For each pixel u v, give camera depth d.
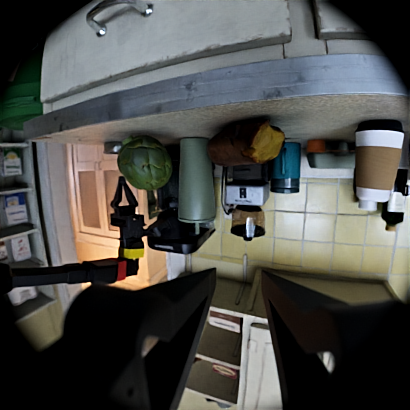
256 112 0.225
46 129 0.304
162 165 0.350
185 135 0.388
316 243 0.742
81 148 3.059
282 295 0.069
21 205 1.244
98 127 0.280
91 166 3.015
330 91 0.158
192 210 0.420
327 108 0.200
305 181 0.727
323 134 0.382
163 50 0.232
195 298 0.075
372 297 0.596
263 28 0.188
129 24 0.244
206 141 0.419
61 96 0.322
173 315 0.056
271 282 0.085
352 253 0.696
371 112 0.202
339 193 0.688
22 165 1.291
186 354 0.068
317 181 0.711
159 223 0.513
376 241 0.659
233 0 0.193
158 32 0.231
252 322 0.561
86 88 0.302
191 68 0.243
